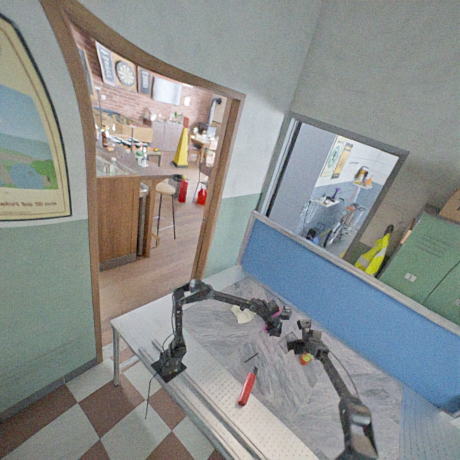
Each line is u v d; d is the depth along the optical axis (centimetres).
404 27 175.1
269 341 174.5
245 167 219.9
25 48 94.0
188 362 144.2
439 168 178.5
